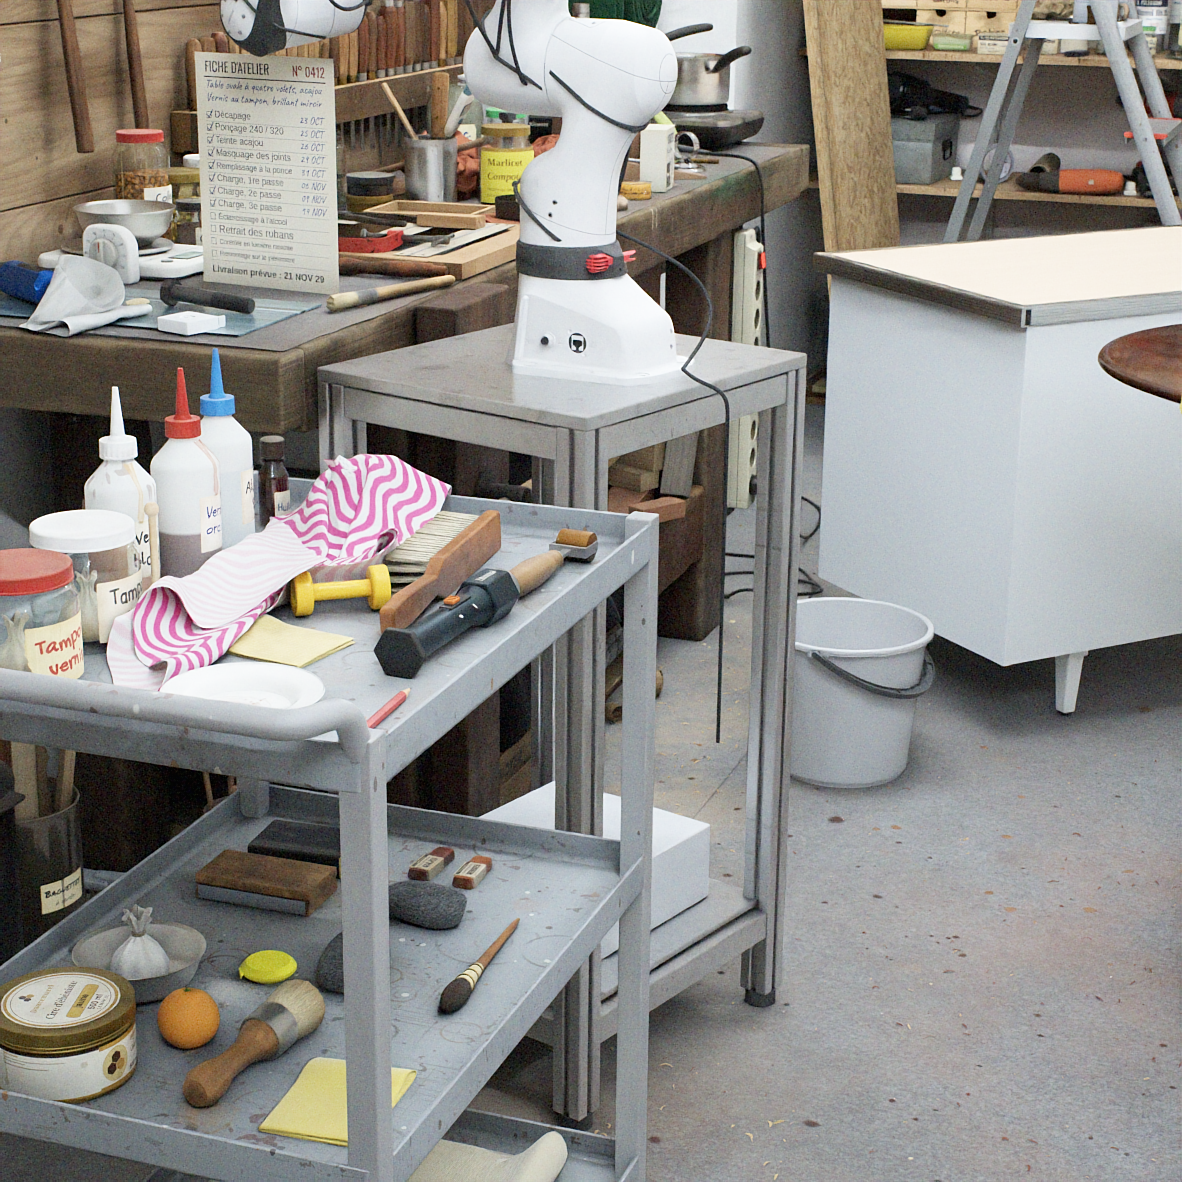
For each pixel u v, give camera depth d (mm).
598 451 2384
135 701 1540
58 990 1848
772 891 2863
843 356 4061
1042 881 3294
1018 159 6302
